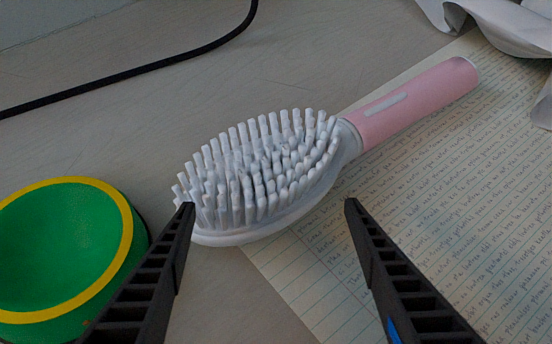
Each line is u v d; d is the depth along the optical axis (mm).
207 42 342
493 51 339
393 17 367
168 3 376
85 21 358
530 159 271
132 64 324
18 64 323
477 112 296
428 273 222
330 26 358
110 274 193
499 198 252
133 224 210
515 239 235
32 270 208
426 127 287
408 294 126
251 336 202
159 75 317
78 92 300
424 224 241
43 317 181
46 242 218
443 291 217
